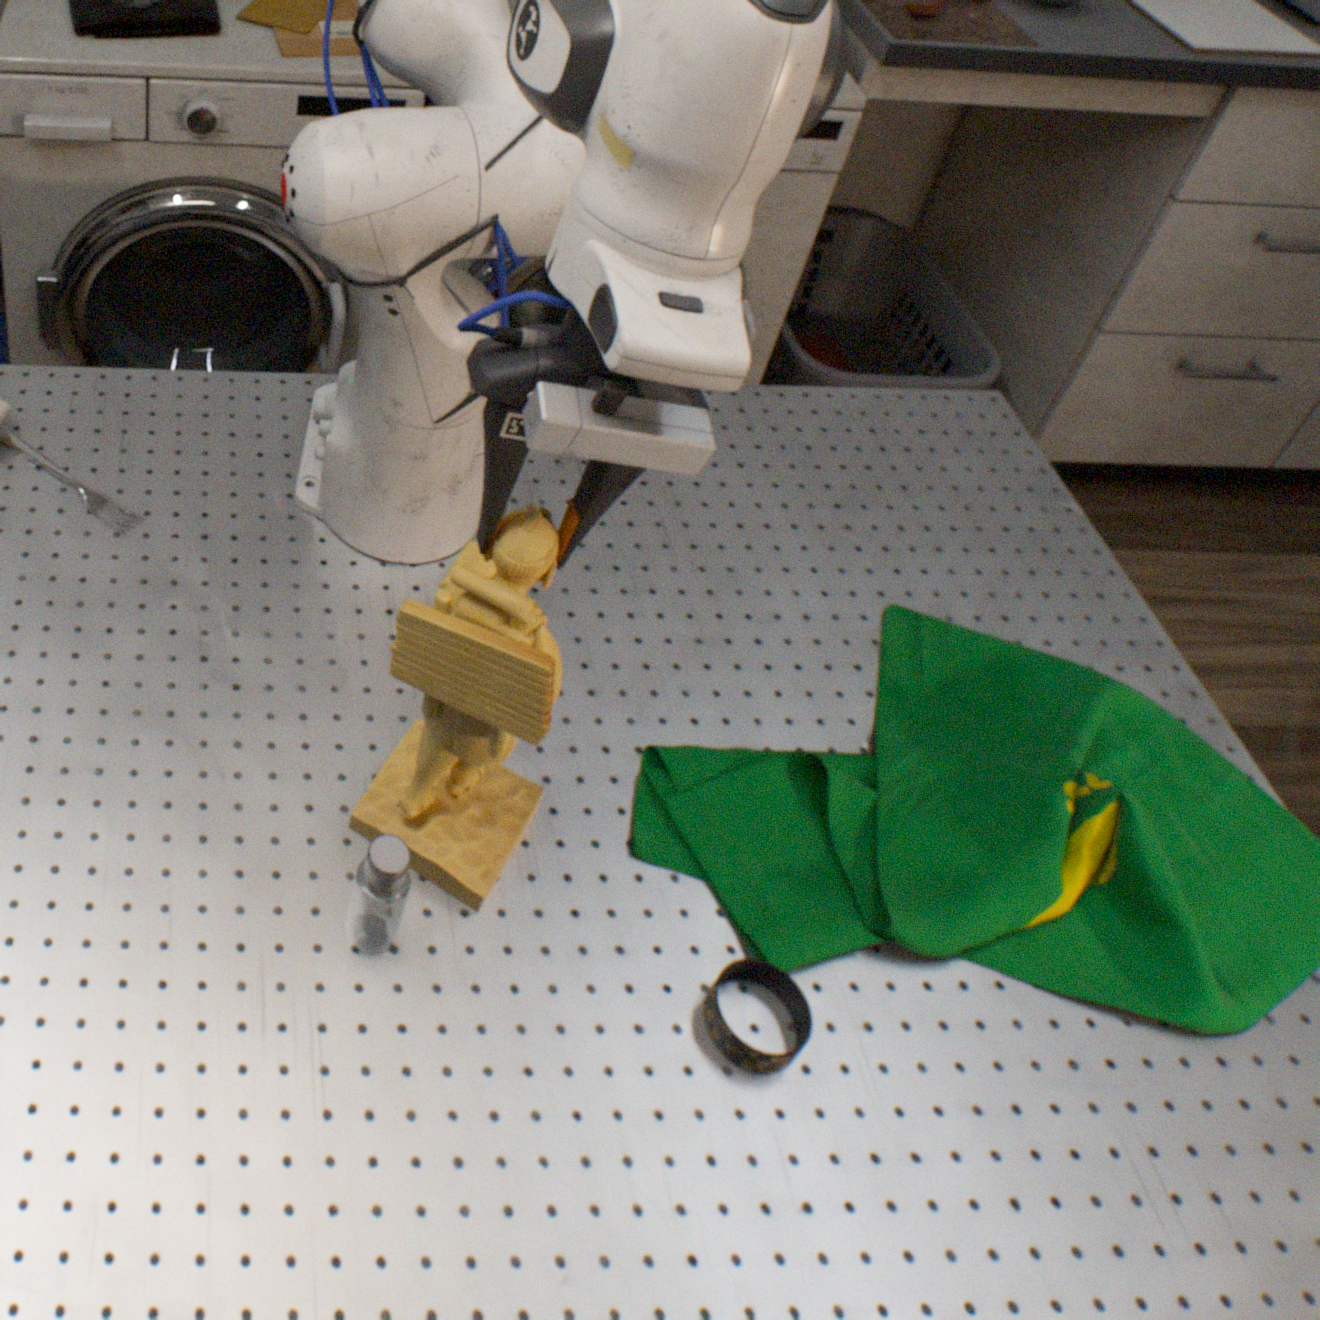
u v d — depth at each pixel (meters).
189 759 0.931
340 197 0.882
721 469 1.184
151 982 0.802
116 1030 0.778
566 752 0.944
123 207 1.845
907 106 2.484
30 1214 0.697
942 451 1.211
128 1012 0.787
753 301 1.957
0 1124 0.733
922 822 0.882
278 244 1.853
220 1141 0.730
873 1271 0.683
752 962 0.797
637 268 0.597
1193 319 2.047
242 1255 0.685
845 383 2.162
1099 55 1.743
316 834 0.887
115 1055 0.766
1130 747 0.952
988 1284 0.678
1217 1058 0.776
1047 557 1.107
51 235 1.910
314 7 1.876
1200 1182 0.718
